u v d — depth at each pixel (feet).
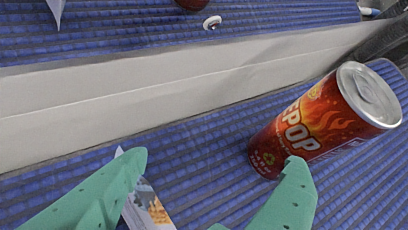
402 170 1.131
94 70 0.638
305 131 0.637
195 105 1.253
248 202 0.780
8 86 0.551
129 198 0.494
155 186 0.695
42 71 0.553
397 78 1.551
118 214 0.312
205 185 0.751
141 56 0.673
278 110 1.019
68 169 0.639
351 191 0.954
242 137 0.888
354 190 0.963
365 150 1.109
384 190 1.025
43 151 0.927
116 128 1.053
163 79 0.876
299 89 1.143
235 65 1.056
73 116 0.818
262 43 0.952
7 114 0.656
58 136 0.884
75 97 0.727
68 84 0.647
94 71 0.643
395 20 1.517
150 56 0.693
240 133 0.893
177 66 0.826
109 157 0.687
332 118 0.571
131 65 0.694
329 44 1.385
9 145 0.788
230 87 1.264
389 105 0.601
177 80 0.939
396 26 1.420
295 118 0.662
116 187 0.307
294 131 0.665
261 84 1.458
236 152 0.853
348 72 0.604
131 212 0.510
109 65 0.647
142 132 0.760
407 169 1.148
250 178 0.819
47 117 0.755
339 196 0.925
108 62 0.632
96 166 0.663
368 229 0.902
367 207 0.946
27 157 0.909
